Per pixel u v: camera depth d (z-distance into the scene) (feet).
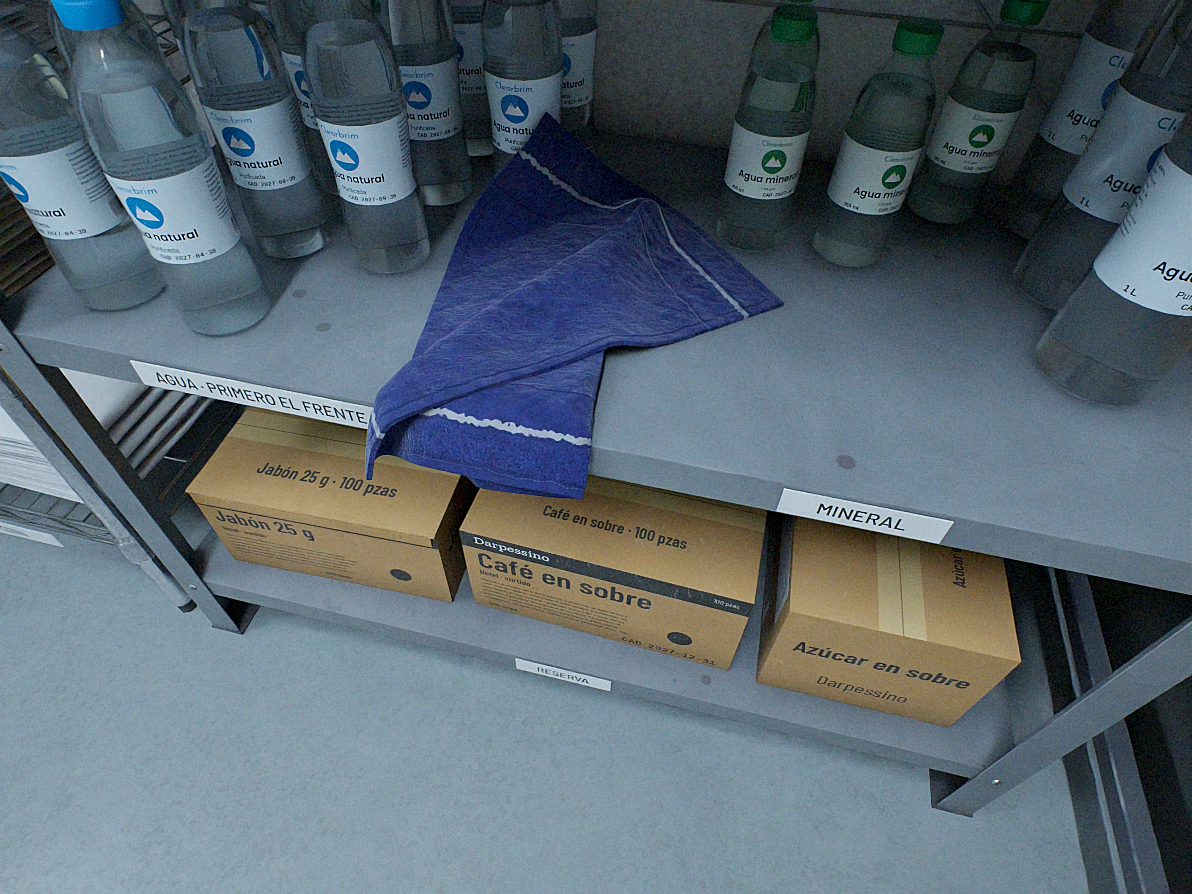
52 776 2.462
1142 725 2.678
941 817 2.446
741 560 2.120
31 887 2.243
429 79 1.831
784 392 1.614
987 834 2.414
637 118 2.466
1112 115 1.561
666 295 1.825
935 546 2.132
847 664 2.115
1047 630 2.934
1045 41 2.030
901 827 2.422
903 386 1.637
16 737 2.547
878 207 1.795
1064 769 2.563
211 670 2.731
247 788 2.452
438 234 2.015
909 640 1.941
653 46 2.284
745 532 2.189
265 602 2.561
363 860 2.315
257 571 2.578
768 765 2.547
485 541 2.175
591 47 2.031
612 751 2.566
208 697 2.660
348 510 2.247
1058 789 2.517
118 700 2.644
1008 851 2.380
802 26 1.583
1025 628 2.938
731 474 1.454
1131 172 1.561
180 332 1.701
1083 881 2.327
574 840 2.370
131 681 2.694
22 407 1.998
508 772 2.509
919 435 1.534
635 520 2.209
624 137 2.451
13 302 1.761
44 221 1.553
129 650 2.776
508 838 2.369
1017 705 2.718
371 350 1.675
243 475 2.331
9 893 2.230
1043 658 2.850
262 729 2.587
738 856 2.350
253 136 1.651
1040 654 2.861
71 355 1.699
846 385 1.634
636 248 1.876
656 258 1.917
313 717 2.620
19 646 2.776
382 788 2.463
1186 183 1.276
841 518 1.464
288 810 2.409
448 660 2.782
